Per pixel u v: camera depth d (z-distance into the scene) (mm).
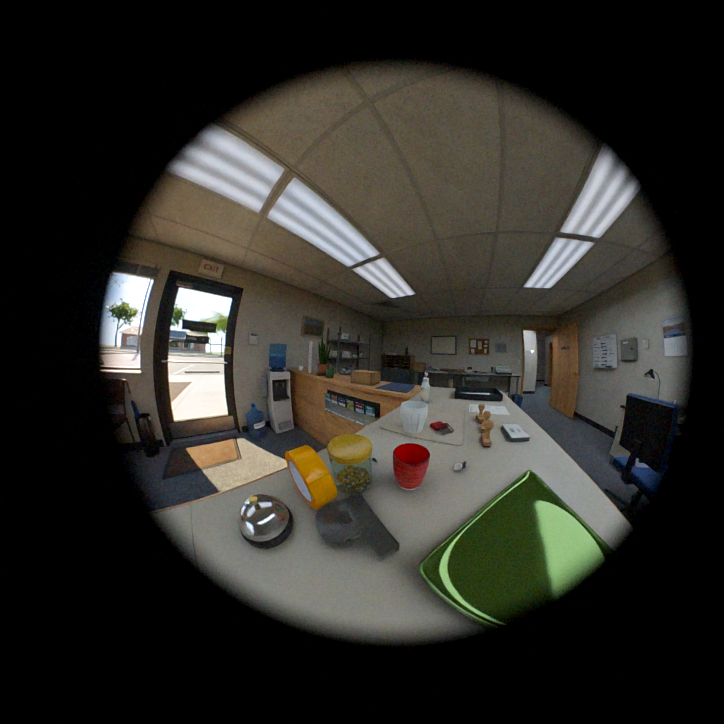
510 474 194
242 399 1263
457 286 2056
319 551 62
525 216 583
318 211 738
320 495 124
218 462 542
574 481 93
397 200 721
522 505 106
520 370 2795
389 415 607
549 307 2012
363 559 64
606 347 885
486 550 58
